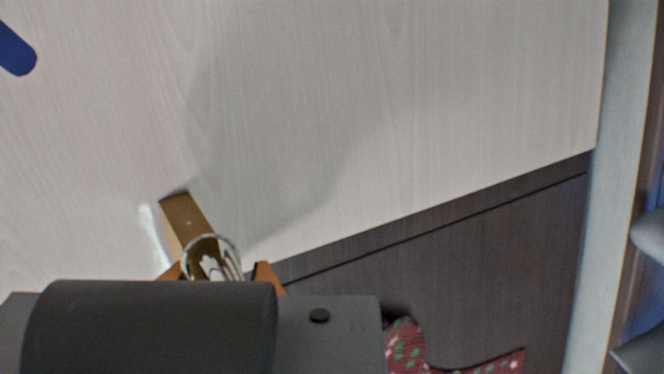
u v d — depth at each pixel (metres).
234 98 0.291
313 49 0.297
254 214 0.321
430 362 0.431
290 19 0.286
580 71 0.378
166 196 0.296
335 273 0.361
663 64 0.393
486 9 0.329
